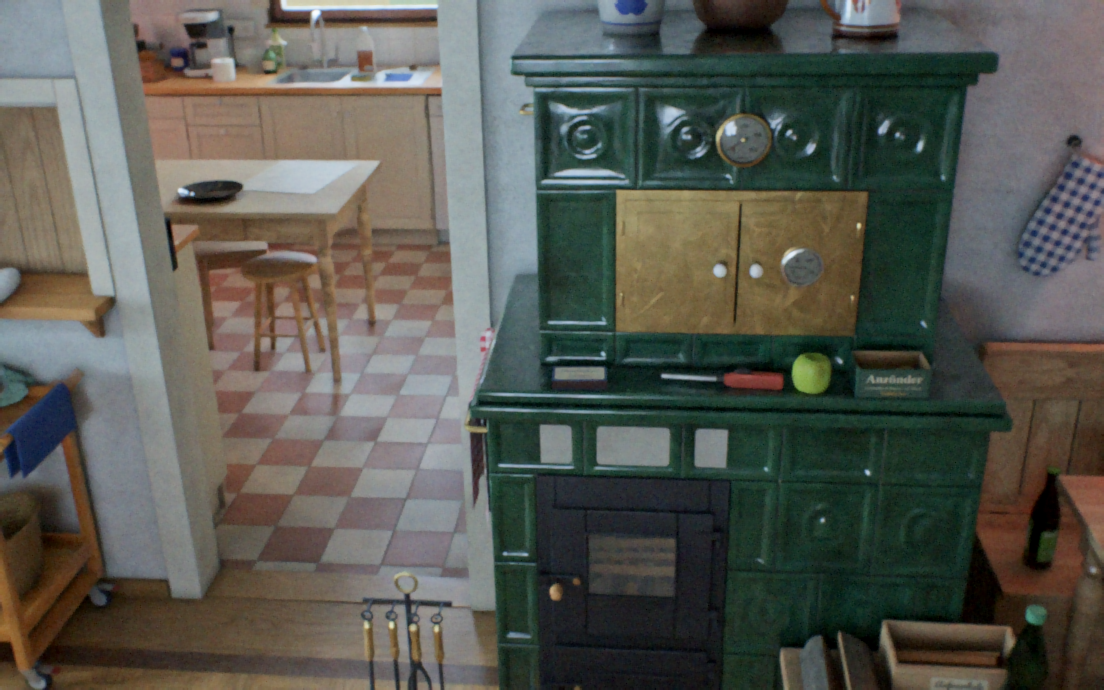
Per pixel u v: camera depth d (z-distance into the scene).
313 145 6.234
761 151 2.167
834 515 2.359
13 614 2.944
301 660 3.180
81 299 3.040
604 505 2.390
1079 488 2.475
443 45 2.704
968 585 2.918
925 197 2.178
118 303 3.068
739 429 2.300
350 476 4.102
